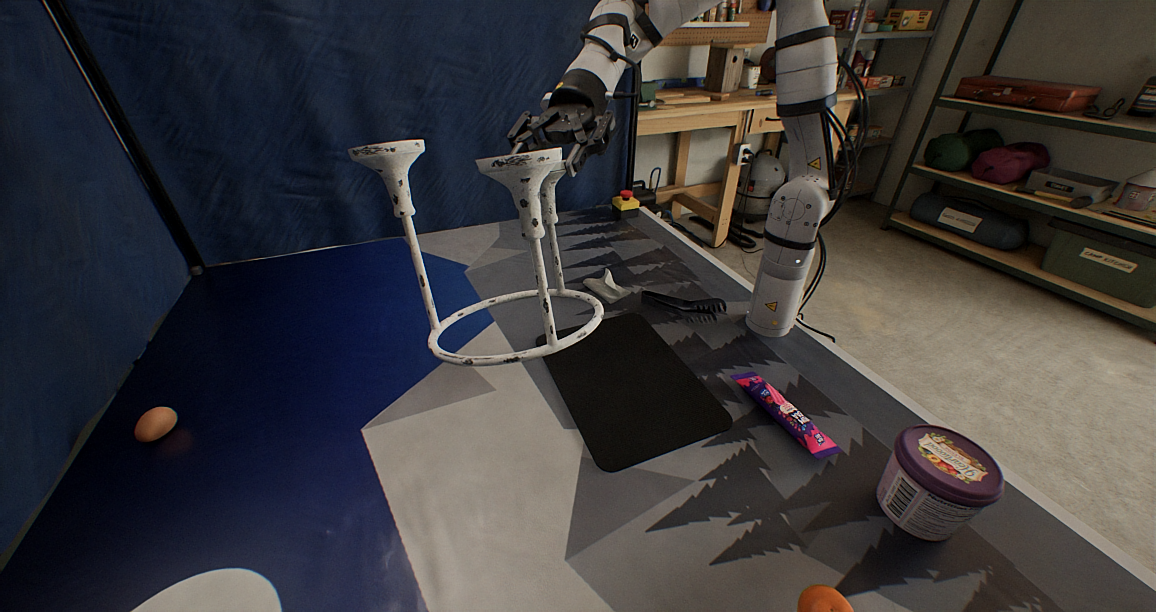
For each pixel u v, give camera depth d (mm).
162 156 1038
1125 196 2222
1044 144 2609
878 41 3292
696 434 719
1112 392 1810
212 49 974
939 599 522
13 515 581
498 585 533
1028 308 2319
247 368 850
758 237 3005
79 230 806
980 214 2700
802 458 686
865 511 614
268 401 779
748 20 2759
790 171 846
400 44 1101
